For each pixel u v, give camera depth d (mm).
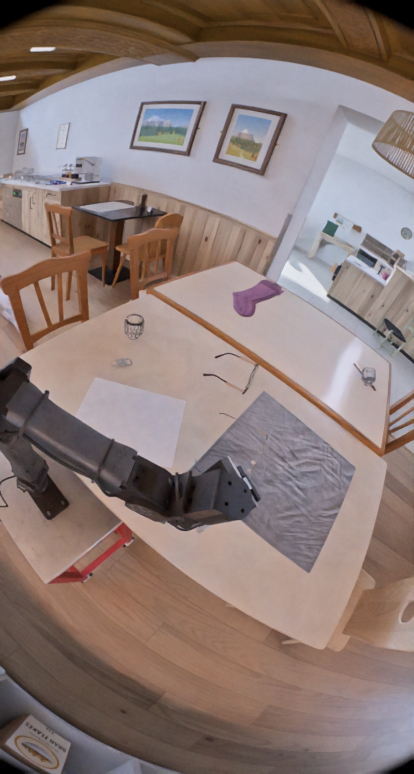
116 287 2393
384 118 734
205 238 2166
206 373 860
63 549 492
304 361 1040
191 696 625
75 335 817
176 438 679
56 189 1884
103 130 1866
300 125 1121
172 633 851
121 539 927
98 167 2085
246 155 1493
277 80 888
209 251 2226
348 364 1141
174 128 1570
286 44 447
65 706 410
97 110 1679
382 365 1266
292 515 617
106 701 510
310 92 865
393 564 1266
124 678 632
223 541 538
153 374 798
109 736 336
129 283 2494
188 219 2136
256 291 1320
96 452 294
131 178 2159
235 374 894
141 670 684
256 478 664
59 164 2504
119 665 676
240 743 400
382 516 1511
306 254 5443
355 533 615
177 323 993
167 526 531
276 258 2013
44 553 468
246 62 828
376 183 3484
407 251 3956
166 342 906
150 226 2407
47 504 532
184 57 855
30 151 2601
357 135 1948
